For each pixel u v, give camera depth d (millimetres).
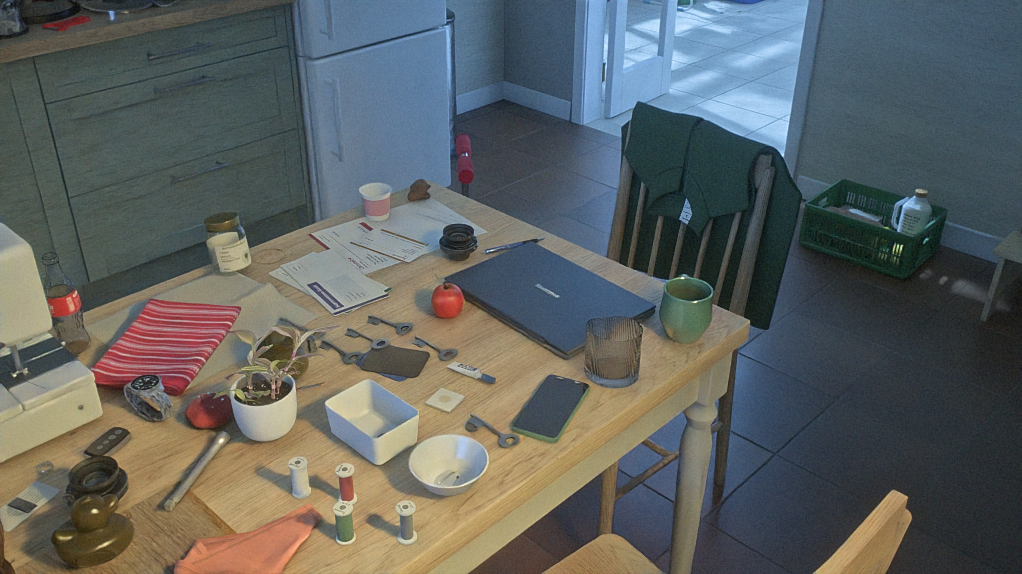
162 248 3098
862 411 2667
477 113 4684
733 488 2396
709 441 1784
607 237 3561
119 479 1269
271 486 1306
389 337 1623
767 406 2684
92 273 2953
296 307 1703
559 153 4253
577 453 1394
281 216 3478
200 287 1762
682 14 6284
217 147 3112
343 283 1769
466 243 1845
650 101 4842
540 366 1552
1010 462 2487
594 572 1563
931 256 3444
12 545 1213
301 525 1238
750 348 2932
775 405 2688
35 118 2667
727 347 1639
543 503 1455
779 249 2067
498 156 4221
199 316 1636
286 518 1252
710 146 2057
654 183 2177
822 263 3396
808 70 3634
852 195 3608
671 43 4808
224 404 1416
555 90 4607
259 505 1275
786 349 2929
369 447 1328
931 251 3409
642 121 2179
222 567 1169
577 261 1855
